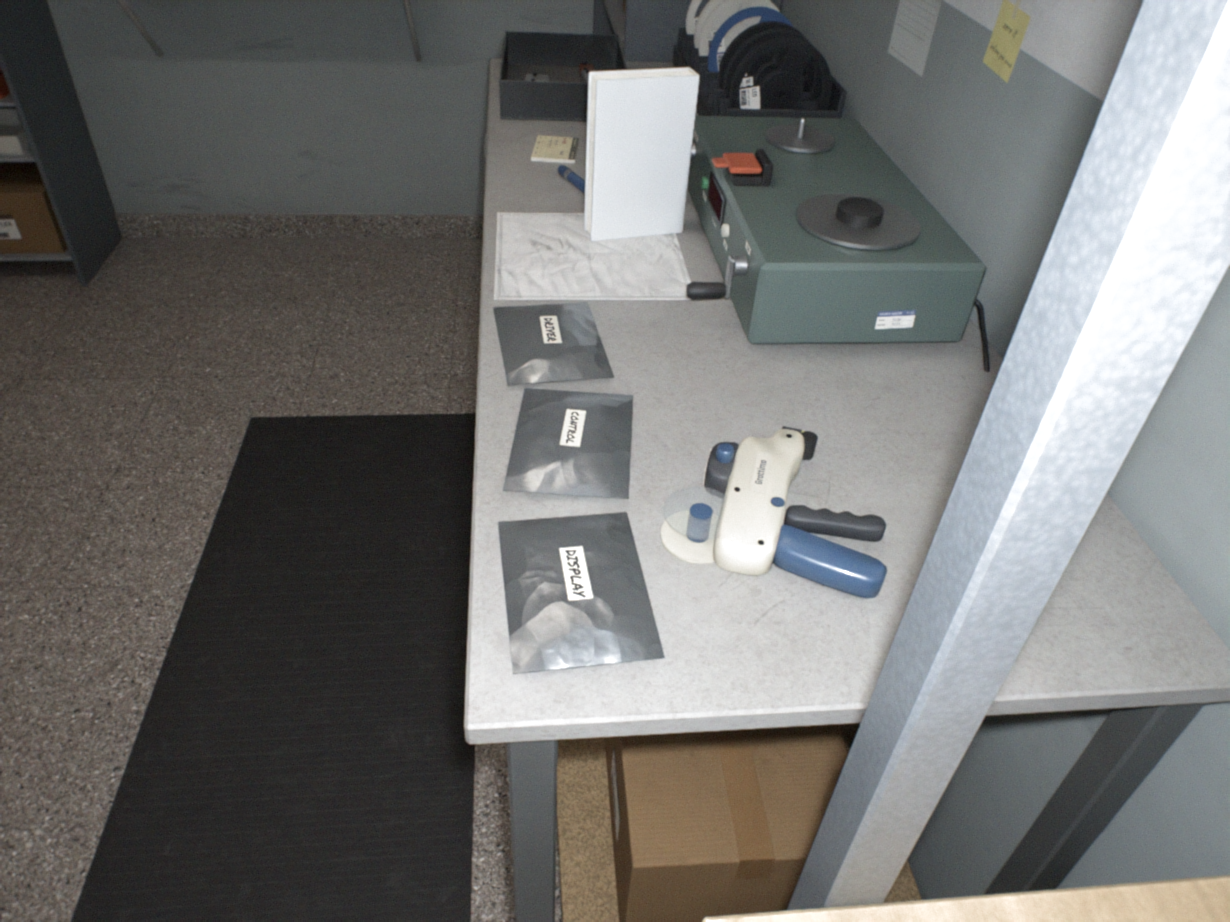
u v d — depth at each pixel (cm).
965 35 117.7
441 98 294.4
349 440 231.5
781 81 152.2
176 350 260.6
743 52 153.6
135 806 152.1
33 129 256.0
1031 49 102.8
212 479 218.0
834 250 102.8
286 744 162.7
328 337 269.9
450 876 145.6
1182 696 71.6
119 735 162.9
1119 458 32.5
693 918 115.0
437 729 166.6
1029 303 31.9
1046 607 76.8
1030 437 32.0
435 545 203.5
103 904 139.3
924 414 98.2
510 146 154.3
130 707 167.6
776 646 72.1
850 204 107.2
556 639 69.4
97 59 277.0
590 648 69.4
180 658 176.2
